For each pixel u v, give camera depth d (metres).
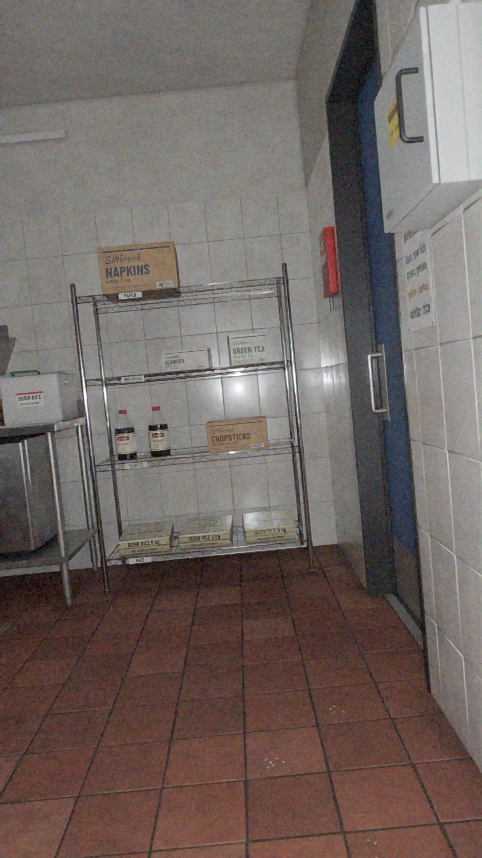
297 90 3.358
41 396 3.016
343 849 1.260
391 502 2.605
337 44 2.240
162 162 3.404
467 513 1.374
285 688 1.942
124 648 2.370
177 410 3.489
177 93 3.382
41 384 3.013
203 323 3.460
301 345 3.471
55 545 3.143
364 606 2.558
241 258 3.439
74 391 3.304
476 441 1.280
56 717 1.902
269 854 1.267
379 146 1.403
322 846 1.274
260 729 1.727
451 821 1.311
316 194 3.056
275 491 3.521
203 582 3.079
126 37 2.837
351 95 2.491
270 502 3.524
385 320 2.407
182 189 3.414
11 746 1.763
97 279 3.442
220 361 3.474
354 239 2.579
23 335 3.458
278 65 3.222
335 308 2.827
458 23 1.062
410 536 2.347
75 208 3.417
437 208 1.255
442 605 1.627
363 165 2.519
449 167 1.076
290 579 2.998
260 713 1.811
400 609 2.484
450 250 1.321
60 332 3.458
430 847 1.244
